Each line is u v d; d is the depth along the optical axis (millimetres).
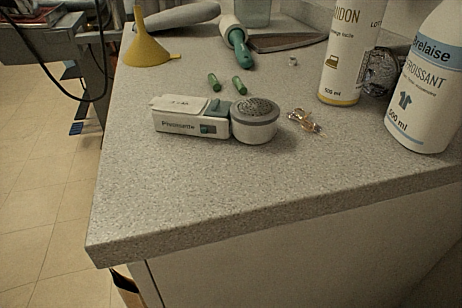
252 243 294
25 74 2857
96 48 1498
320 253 352
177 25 705
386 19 548
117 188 283
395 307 641
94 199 271
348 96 404
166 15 704
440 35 268
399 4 513
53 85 2628
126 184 287
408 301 623
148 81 497
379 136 354
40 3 1184
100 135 1941
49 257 1190
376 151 329
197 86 480
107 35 1020
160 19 699
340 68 383
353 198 293
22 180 1578
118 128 373
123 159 320
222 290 342
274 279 363
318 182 288
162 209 260
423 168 304
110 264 250
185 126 349
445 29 264
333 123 380
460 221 418
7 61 997
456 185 342
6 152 1791
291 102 430
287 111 408
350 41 357
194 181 290
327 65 398
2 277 1130
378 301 570
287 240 310
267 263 330
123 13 1308
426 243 438
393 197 315
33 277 1121
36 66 3042
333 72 392
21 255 1200
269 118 318
